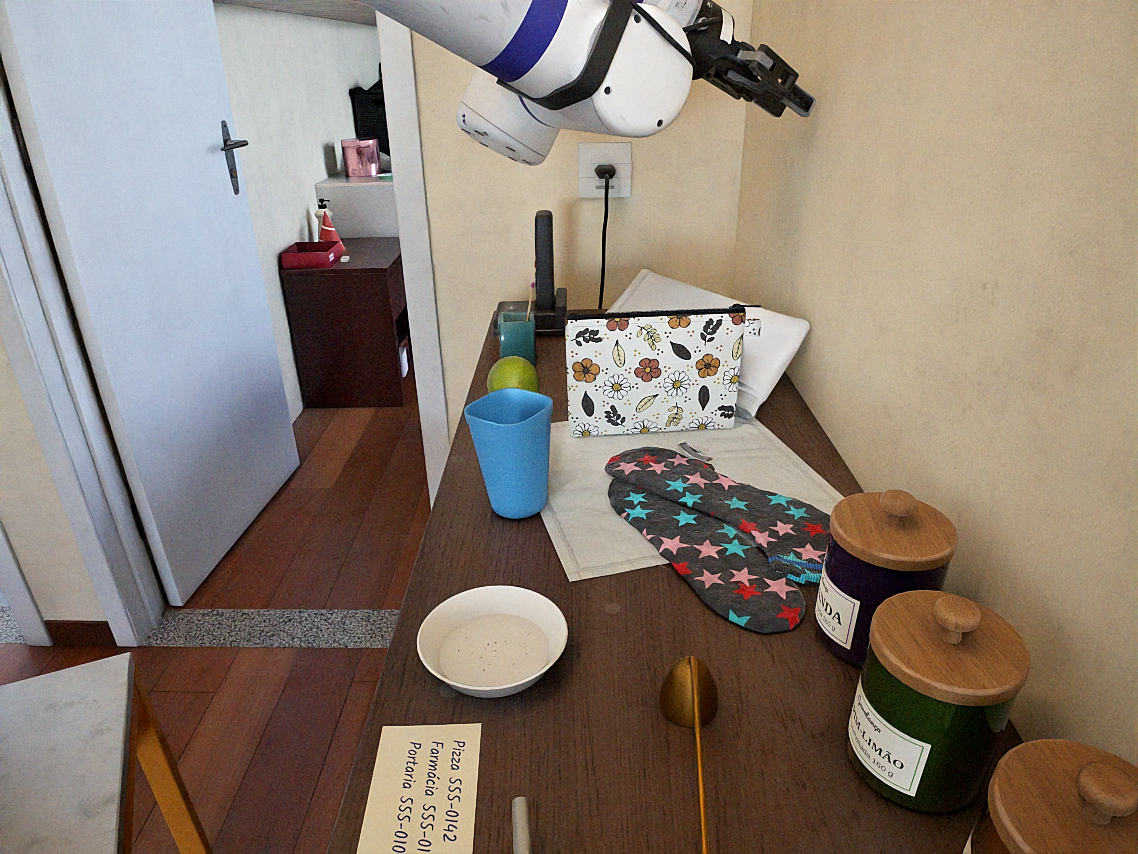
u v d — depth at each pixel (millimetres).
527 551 607
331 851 374
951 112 507
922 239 559
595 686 475
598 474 715
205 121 1777
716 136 1157
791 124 896
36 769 587
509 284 1266
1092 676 369
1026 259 425
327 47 3029
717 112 1141
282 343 2570
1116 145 346
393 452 2451
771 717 450
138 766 1348
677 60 581
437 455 1407
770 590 546
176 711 1469
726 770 416
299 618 1721
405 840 379
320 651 1625
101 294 1447
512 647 501
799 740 433
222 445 1912
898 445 609
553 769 419
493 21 514
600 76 553
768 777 411
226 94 1862
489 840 380
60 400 1390
